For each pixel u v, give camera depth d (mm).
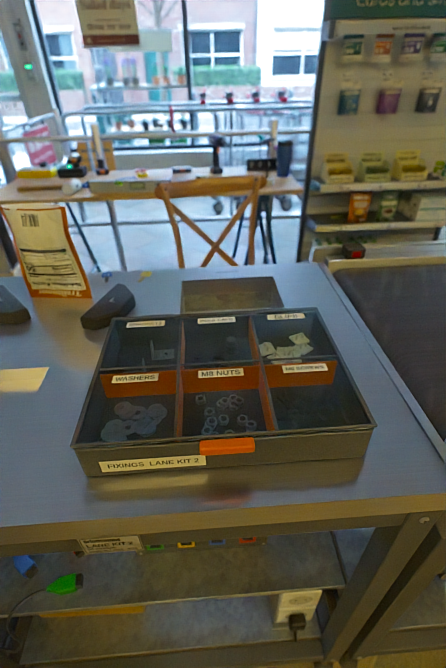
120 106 3648
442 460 430
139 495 400
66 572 688
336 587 665
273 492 400
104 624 880
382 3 1745
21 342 631
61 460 438
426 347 598
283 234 3298
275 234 3301
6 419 524
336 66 1897
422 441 450
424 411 504
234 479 414
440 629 866
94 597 655
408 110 2053
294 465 427
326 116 2033
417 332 632
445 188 2325
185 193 1446
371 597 591
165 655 837
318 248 882
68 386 541
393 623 692
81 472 424
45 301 743
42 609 642
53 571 690
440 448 441
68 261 691
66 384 544
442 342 608
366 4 1743
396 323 655
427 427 466
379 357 580
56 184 1909
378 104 1957
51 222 641
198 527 406
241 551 712
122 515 383
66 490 407
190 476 418
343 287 783
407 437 456
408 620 875
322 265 851
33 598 655
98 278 821
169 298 743
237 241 2388
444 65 1927
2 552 416
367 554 556
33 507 391
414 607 896
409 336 623
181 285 787
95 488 408
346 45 1780
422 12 1775
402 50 1836
